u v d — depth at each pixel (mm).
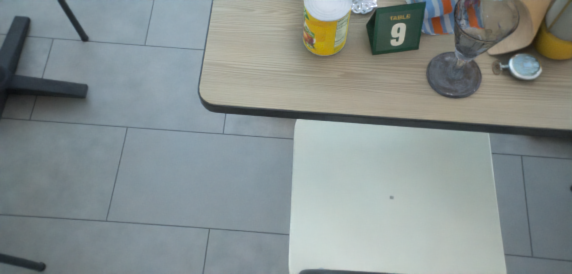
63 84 1765
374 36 935
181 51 1856
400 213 1154
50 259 1587
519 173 1665
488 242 1120
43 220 1632
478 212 1146
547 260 1563
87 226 1622
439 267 1105
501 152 1692
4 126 1755
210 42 980
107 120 1758
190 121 1752
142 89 1800
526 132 915
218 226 1614
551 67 947
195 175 1678
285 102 930
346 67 955
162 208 1639
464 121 910
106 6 1932
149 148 1717
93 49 1863
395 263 1109
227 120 1751
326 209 1155
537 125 905
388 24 920
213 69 958
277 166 1685
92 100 1787
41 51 1862
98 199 1654
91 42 1875
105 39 1879
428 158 1199
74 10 1927
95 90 1801
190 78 1814
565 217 1611
